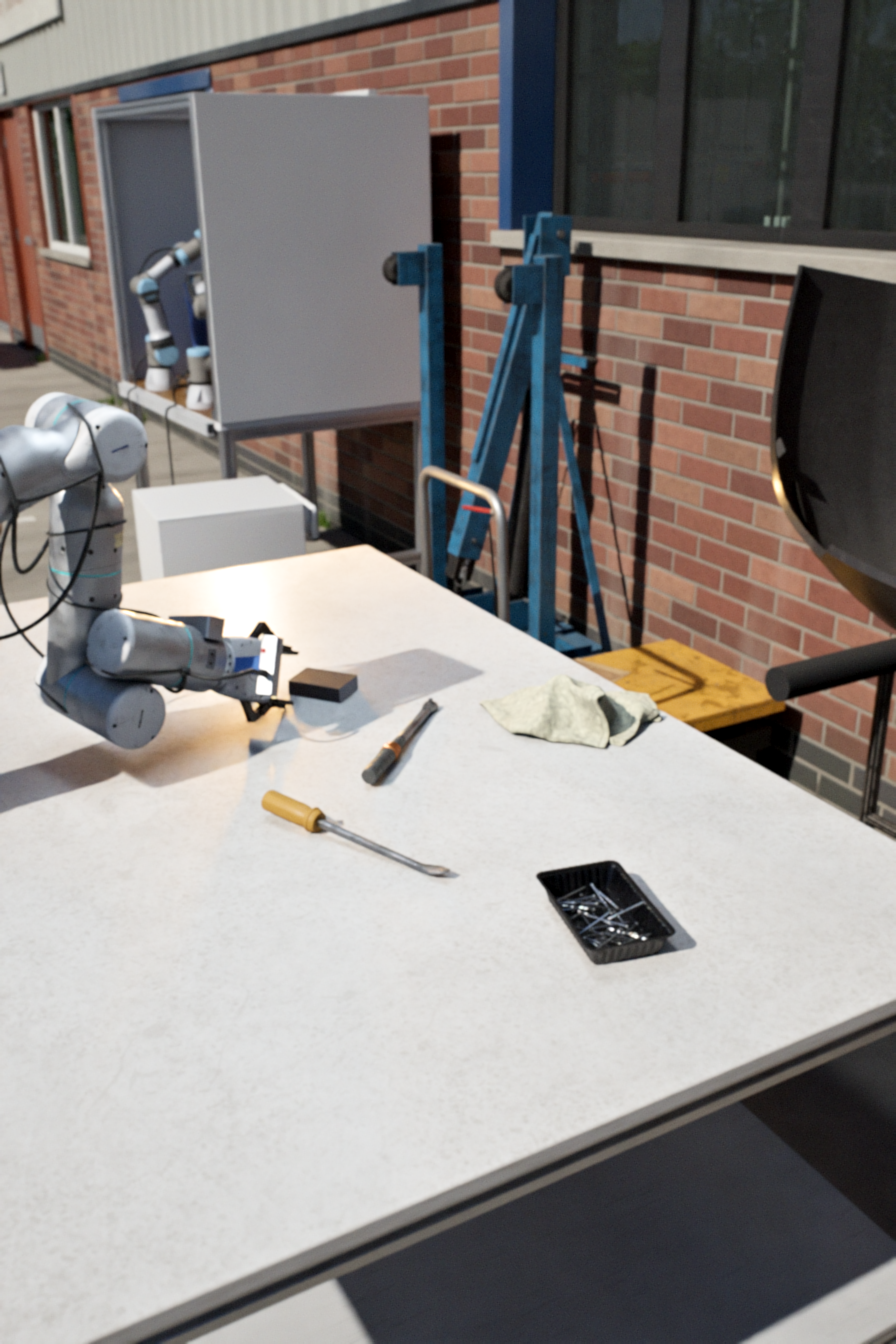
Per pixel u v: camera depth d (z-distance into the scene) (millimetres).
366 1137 1163
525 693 2045
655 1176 1847
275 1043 1290
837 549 2363
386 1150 1148
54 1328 976
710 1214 1779
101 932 1481
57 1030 1314
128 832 1703
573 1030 1302
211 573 2782
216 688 1944
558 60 4084
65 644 1828
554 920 1491
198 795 1801
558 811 1741
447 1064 1256
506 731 1988
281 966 1413
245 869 1609
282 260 4193
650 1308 1635
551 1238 1743
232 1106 1204
